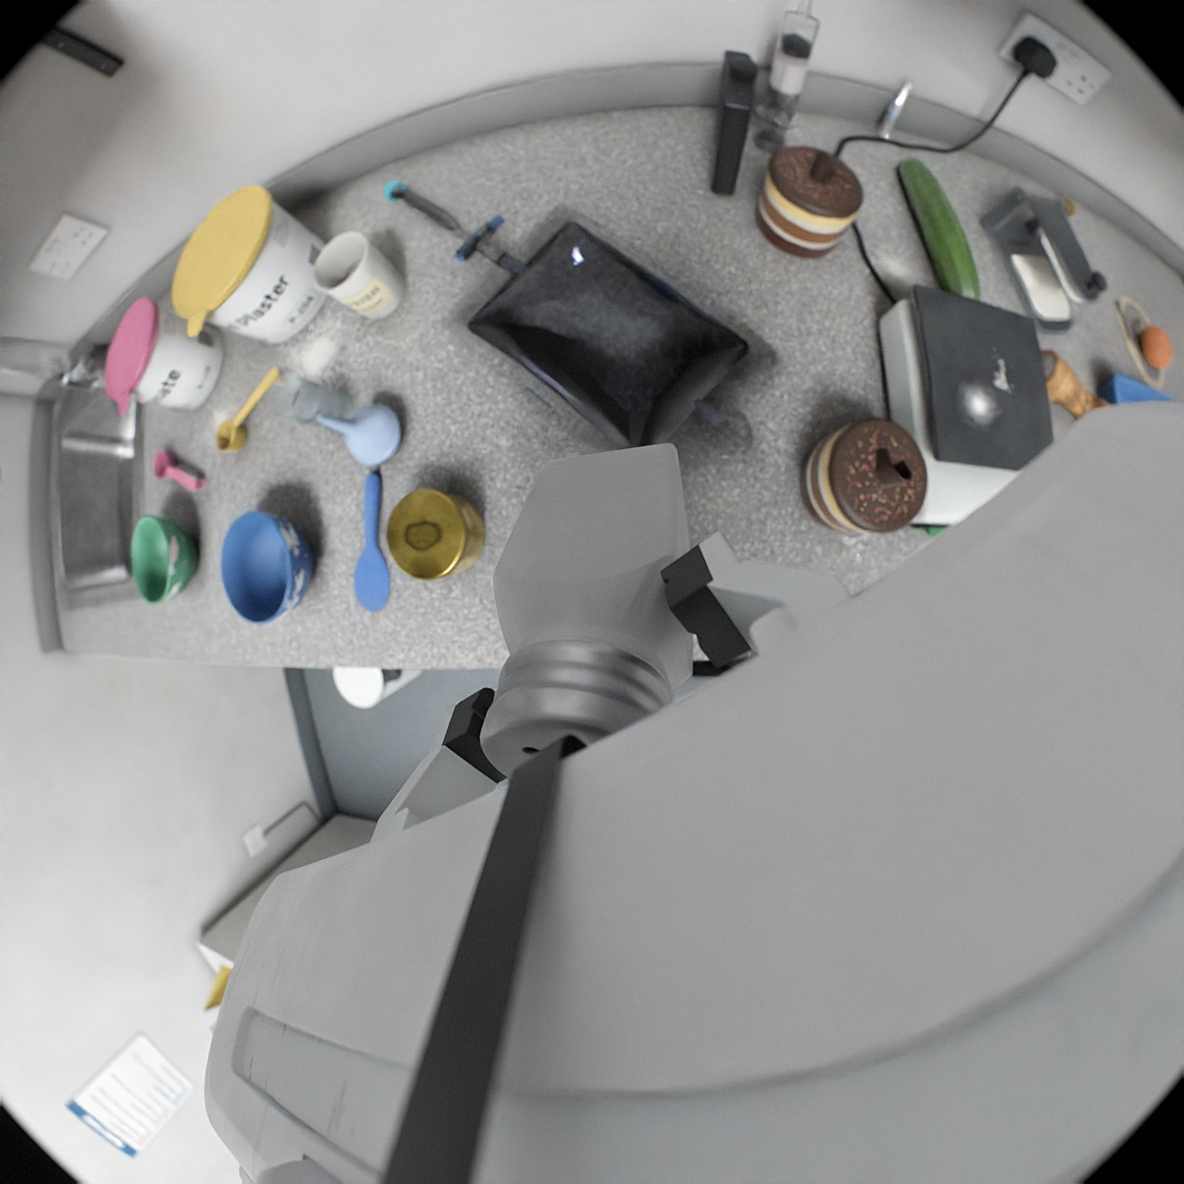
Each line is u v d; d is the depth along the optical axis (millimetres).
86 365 419
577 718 76
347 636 439
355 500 418
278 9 100
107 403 511
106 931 496
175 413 449
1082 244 231
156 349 321
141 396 346
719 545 82
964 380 244
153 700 861
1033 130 154
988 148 225
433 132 326
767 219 301
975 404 245
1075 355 272
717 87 274
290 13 111
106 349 471
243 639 467
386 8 146
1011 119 161
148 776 796
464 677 1406
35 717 491
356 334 396
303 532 433
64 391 511
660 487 116
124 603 509
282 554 433
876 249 308
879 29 136
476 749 101
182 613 484
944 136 244
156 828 776
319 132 282
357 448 360
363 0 128
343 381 404
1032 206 194
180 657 496
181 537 420
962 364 243
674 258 343
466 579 410
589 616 93
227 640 473
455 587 413
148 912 651
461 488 400
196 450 448
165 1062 425
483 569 407
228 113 196
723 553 79
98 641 547
